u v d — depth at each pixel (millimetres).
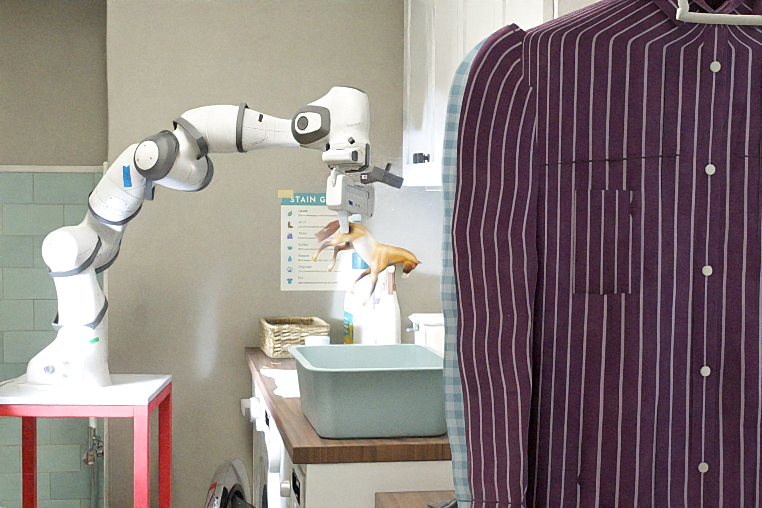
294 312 3785
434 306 3849
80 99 4440
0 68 4394
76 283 3141
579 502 1525
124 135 3685
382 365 2714
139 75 3684
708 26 1496
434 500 2274
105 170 3756
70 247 3086
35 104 4417
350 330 3667
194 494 3765
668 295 1513
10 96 4403
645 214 1504
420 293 3841
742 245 1521
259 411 3385
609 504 1518
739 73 1506
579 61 1491
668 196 1511
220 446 3770
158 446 3743
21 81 4406
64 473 4482
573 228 1506
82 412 3035
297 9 3744
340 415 2360
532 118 1493
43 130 4425
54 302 4449
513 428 1487
